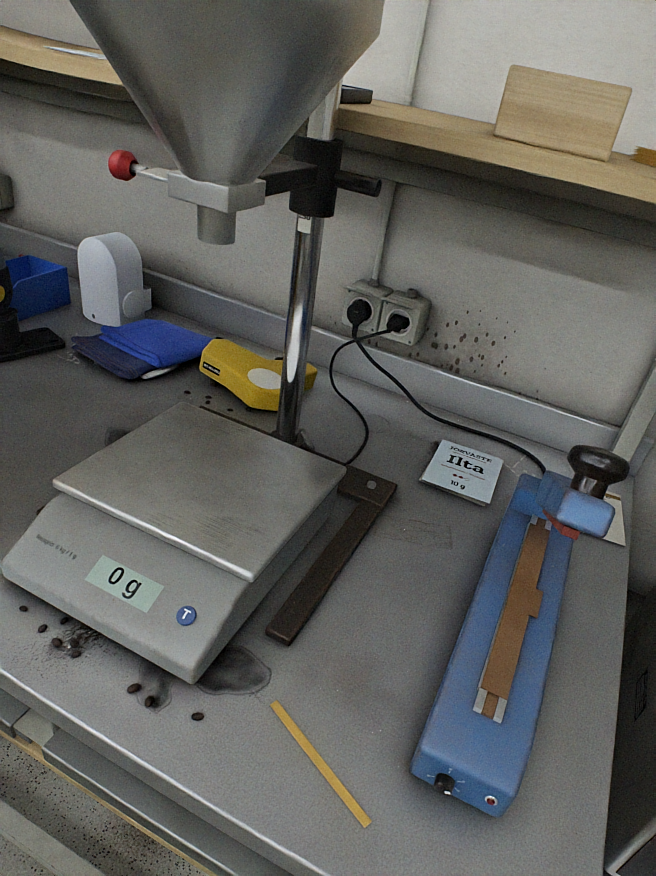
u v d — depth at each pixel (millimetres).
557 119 568
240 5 326
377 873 431
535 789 501
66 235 1275
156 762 473
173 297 1182
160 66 368
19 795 1181
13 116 1183
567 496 384
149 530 576
